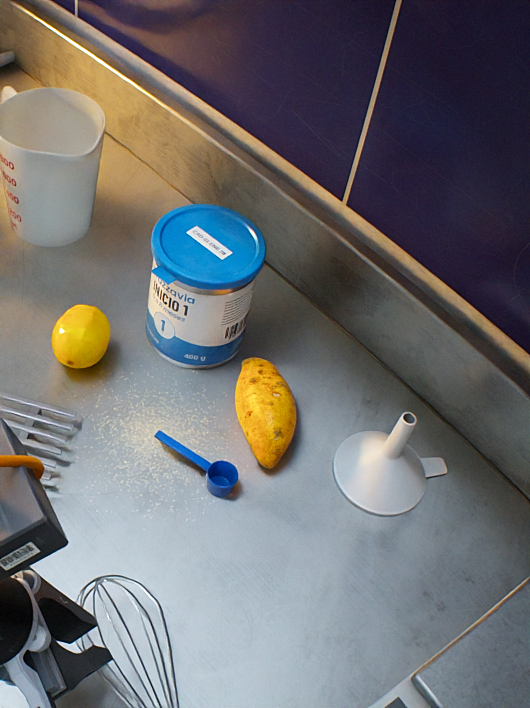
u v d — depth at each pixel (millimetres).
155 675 665
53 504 759
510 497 743
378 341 828
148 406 817
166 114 941
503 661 598
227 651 674
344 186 817
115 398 824
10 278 920
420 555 714
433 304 752
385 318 803
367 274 796
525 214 645
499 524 727
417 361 792
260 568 715
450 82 645
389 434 783
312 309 884
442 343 751
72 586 713
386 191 771
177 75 950
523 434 710
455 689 588
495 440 745
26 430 783
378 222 801
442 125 675
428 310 749
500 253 688
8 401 826
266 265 923
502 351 738
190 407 815
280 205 856
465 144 664
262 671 662
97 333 812
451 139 674
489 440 752
